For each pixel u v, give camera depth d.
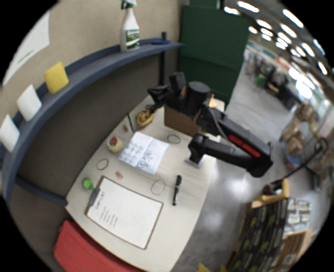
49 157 0.255
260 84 2.876
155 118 0.688
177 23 0.671
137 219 0.350
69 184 0.378
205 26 0.633
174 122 0.591
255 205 0.932
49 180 0.254
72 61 0.222
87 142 0.459
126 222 0.336
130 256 0.245
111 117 0.574
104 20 0.210
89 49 0.257
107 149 0.538
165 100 0.346
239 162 0.340
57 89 0.152
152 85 0.855
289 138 1.393
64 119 0.298
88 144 0.469
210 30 0.649
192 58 0.968
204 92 0.261
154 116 0.699
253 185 1.230
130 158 0.498
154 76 0.820
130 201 0.392
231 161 0.360
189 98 0.291
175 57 1.004
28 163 0.147
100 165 0.480
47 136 0.234
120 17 0.257
